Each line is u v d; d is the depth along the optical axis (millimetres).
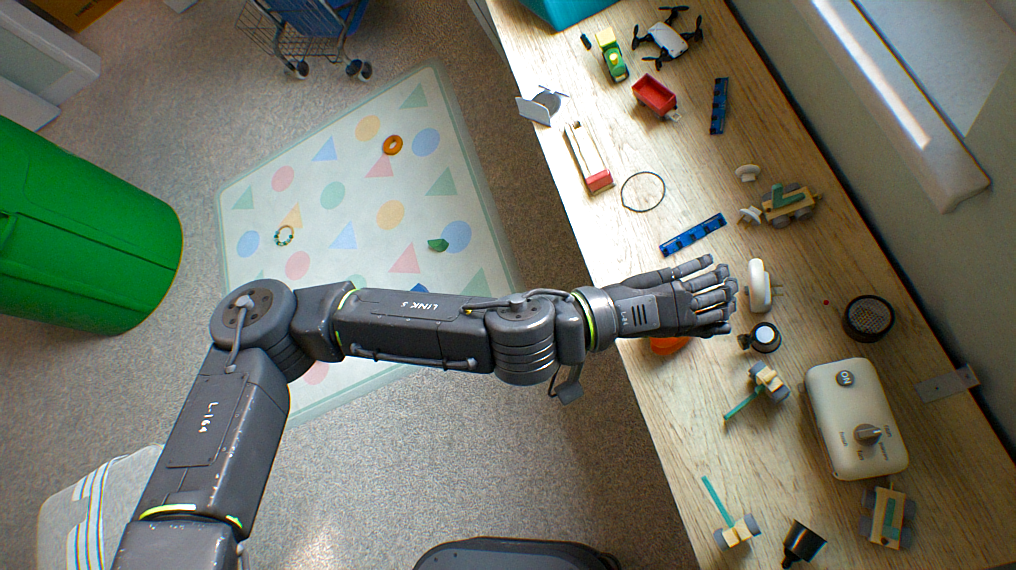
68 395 2267
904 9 569
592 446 1449
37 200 1773
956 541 651
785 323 789
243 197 2211
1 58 2726
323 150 2121
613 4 1061
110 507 1458
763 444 755
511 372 554
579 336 552
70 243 1872
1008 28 527
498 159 1822
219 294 2112
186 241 2273
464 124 1913
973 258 586
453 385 1645
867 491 682
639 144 954
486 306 557
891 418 643
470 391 1619
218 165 2340
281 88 2337
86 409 2202
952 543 652
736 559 727
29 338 2480
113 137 2705
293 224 2064
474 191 1810
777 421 757
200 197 2322
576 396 611
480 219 1770
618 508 1382
